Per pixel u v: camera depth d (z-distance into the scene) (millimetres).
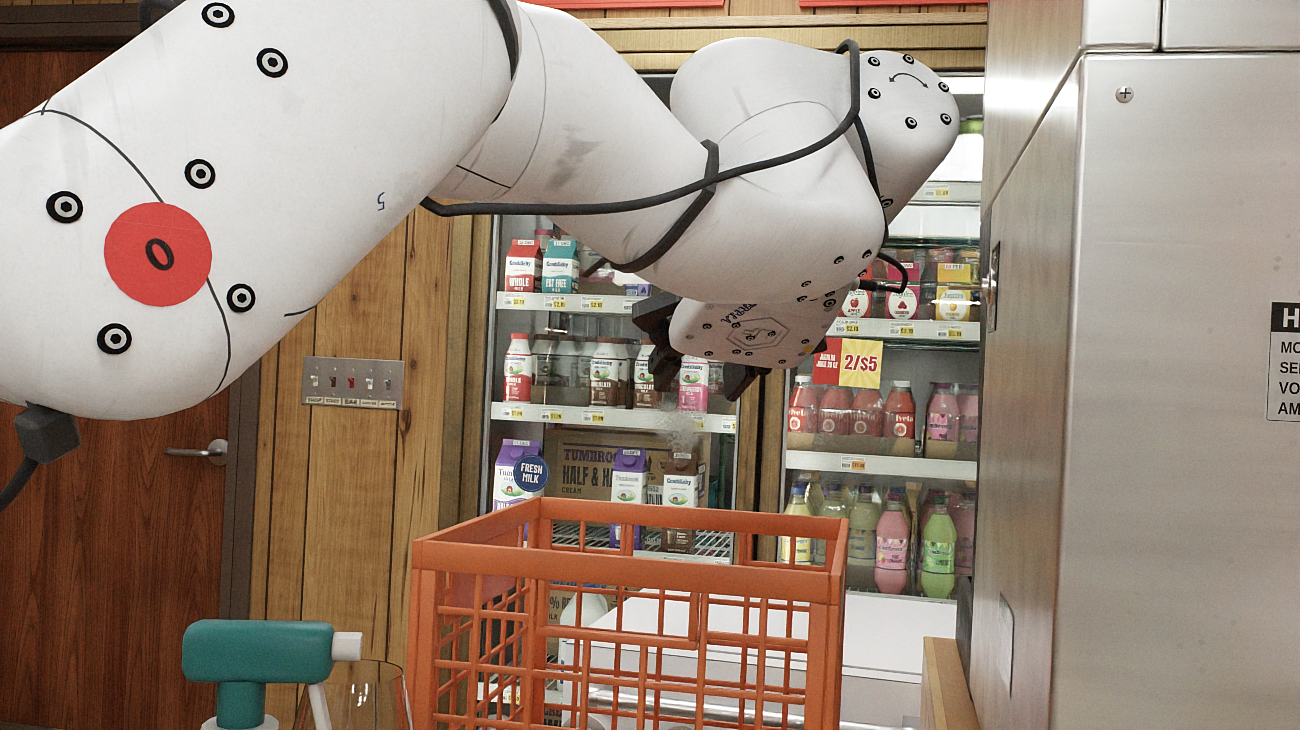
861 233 536
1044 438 585
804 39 2413
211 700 2777
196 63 294
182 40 294
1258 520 507
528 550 861
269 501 2671
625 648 1744
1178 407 514
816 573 820
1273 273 507
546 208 379
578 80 453
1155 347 517
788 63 571
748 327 738
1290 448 505
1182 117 516
